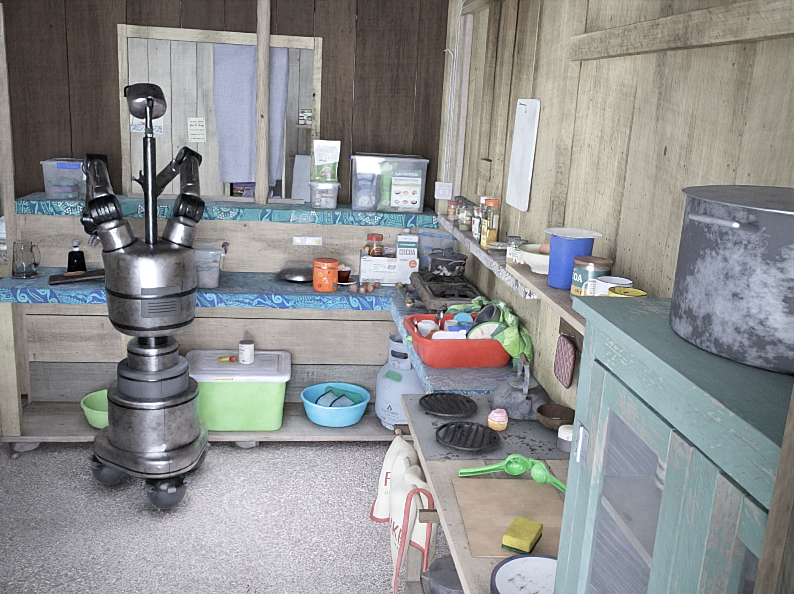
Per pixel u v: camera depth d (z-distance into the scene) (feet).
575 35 7.791
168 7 13.562
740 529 2.471
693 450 2.793
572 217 8.172
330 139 14.481
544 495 6.462
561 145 8.198
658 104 6.283
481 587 5.203
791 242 2.699
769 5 4.573
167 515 10.941
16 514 10.762
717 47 5.424
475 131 12.724
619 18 7.090
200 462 12.123
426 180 14.903
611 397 3.491
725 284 2.900
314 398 14.315
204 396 12.912
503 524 5.978
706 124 5.545
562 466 7.033
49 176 14.014
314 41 13.962
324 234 13.868
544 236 9.081
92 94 13.762
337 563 10.057
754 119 4.962
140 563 9.821
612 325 3.347
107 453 11.045
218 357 13.637
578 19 7.873
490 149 11.698
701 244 3.010
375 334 14.460
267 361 13.577
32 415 13.343
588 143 7.782
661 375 2.890
